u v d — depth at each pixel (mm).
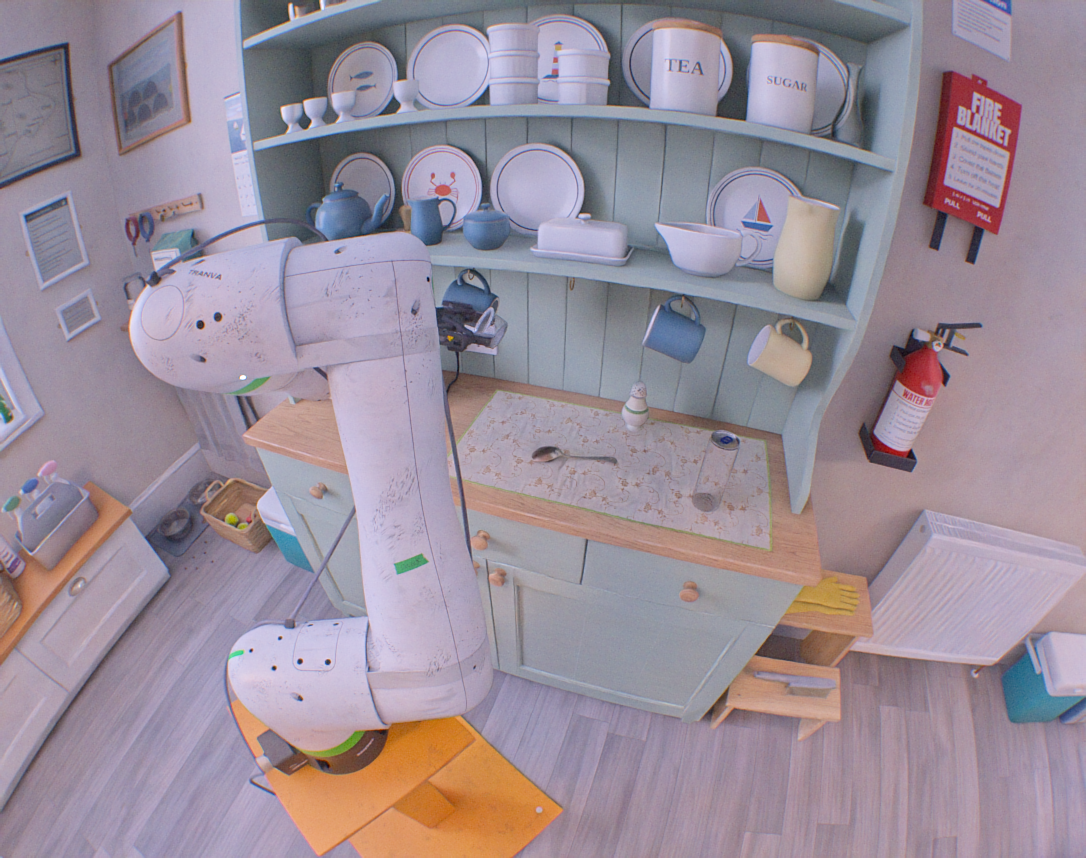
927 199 637
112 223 1367
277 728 430
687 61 530
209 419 1836
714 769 1186
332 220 890
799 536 816
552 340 1133
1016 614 968
